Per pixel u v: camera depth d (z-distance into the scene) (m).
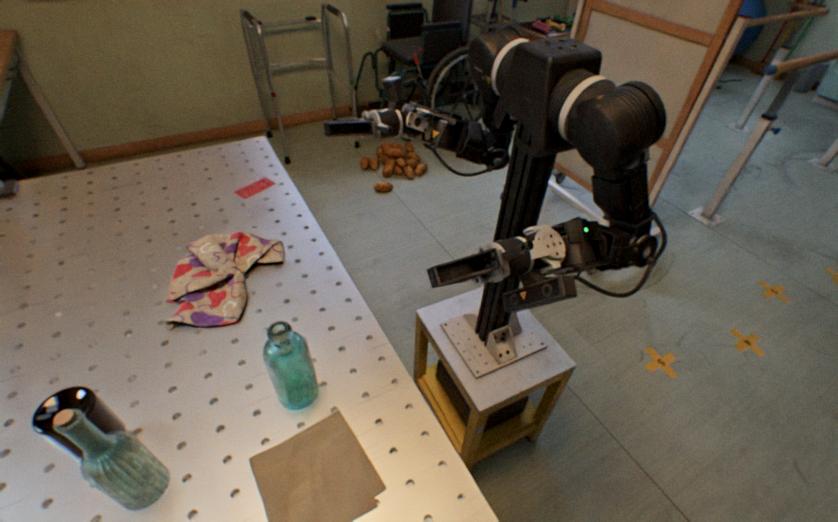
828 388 1.700
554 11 3.653
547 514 1.311
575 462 1.432
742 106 3.854
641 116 0.572
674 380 1.689
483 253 0.535
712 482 1.408
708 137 3.340
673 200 2.648
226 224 0.960
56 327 0.734
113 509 0.538
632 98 0.577
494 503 1.325
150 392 0.656
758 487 1.404
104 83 2.402
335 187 2.553
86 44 2.260
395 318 1.843
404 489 0.574
